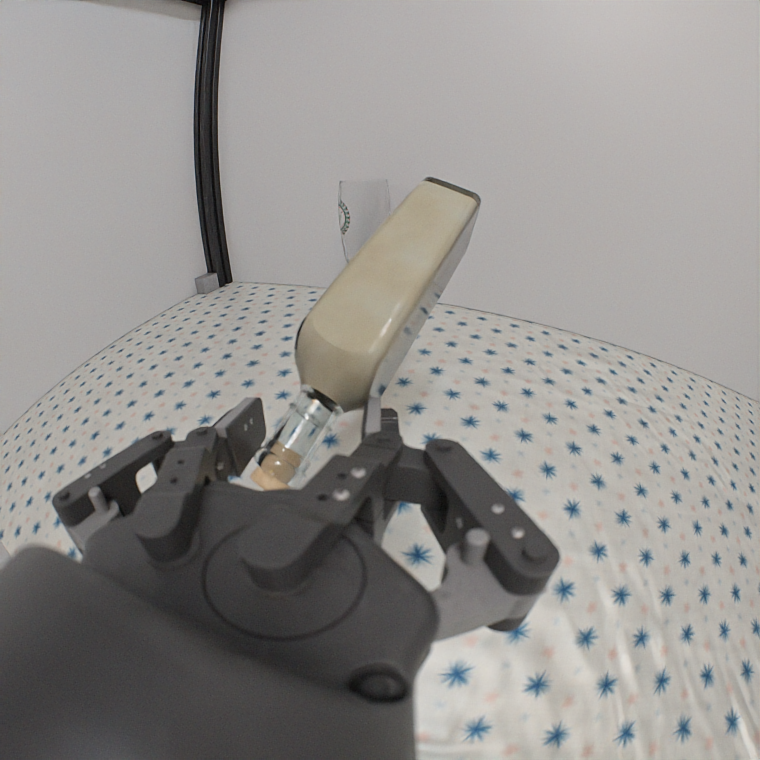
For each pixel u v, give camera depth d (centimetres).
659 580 10.6
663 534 13.3
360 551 5.6
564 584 13.1
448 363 33.2
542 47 16.9
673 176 18.6
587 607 11.3
